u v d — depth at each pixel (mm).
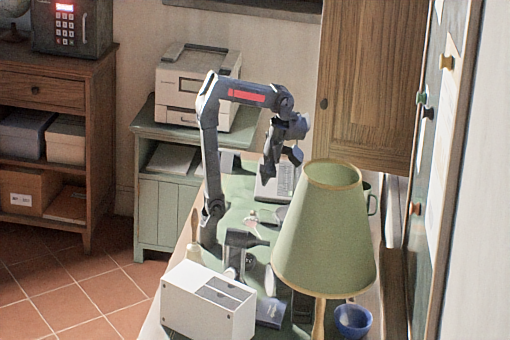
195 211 2399
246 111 4188
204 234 2549
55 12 3909
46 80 3894
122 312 3746
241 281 2216
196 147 4308
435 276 1304
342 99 2101
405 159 2106
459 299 1157
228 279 2182
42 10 3922
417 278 1599
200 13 4171
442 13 1568
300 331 2219
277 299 2346
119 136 4432
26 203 4153
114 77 4285
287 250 1905
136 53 4280
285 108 2488
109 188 4387
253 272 2462
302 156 2588
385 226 2793
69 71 3838
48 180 4220
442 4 1569
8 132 4053
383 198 3030
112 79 4259
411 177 1853
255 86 2459
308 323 2250
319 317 2016
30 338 3522
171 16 4196
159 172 4004
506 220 895
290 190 2928
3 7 4035
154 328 2175
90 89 3892
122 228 4424
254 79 4235
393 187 2367
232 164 3050
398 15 2006
